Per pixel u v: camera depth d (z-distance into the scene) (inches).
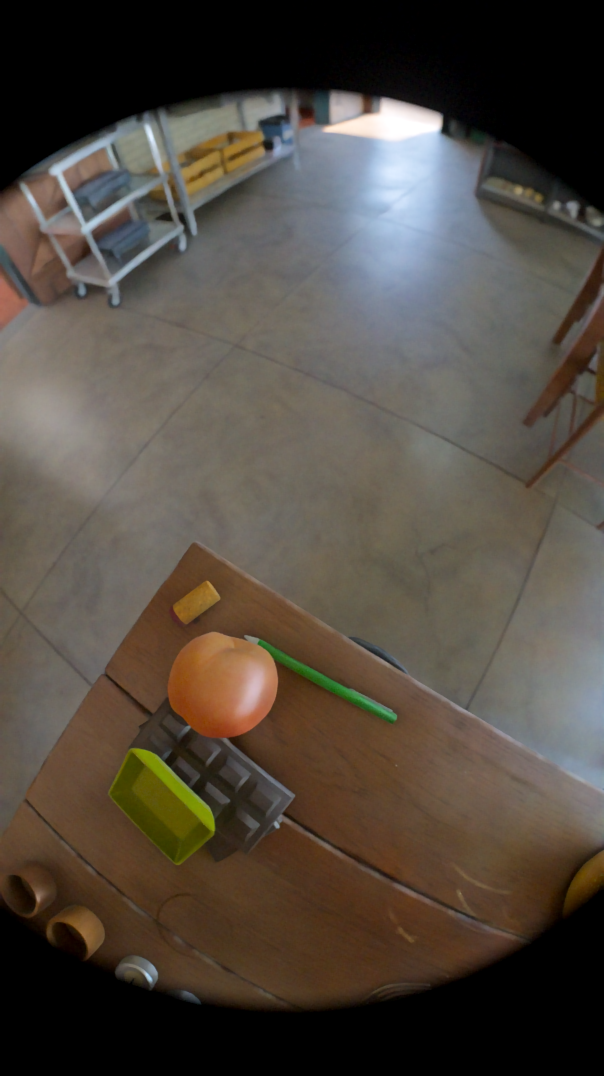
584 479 50.44
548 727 40.25
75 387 64.99
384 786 10.52
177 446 57.79
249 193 87.08
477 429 54.53
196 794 10.20
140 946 9.05
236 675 9.22
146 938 9.16
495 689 42.57
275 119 88.24
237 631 12.48
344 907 9.30
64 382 65.90
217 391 60.81
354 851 9.92
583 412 54.36
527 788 9.97
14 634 49.97
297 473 54.36
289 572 49.70
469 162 91.83
